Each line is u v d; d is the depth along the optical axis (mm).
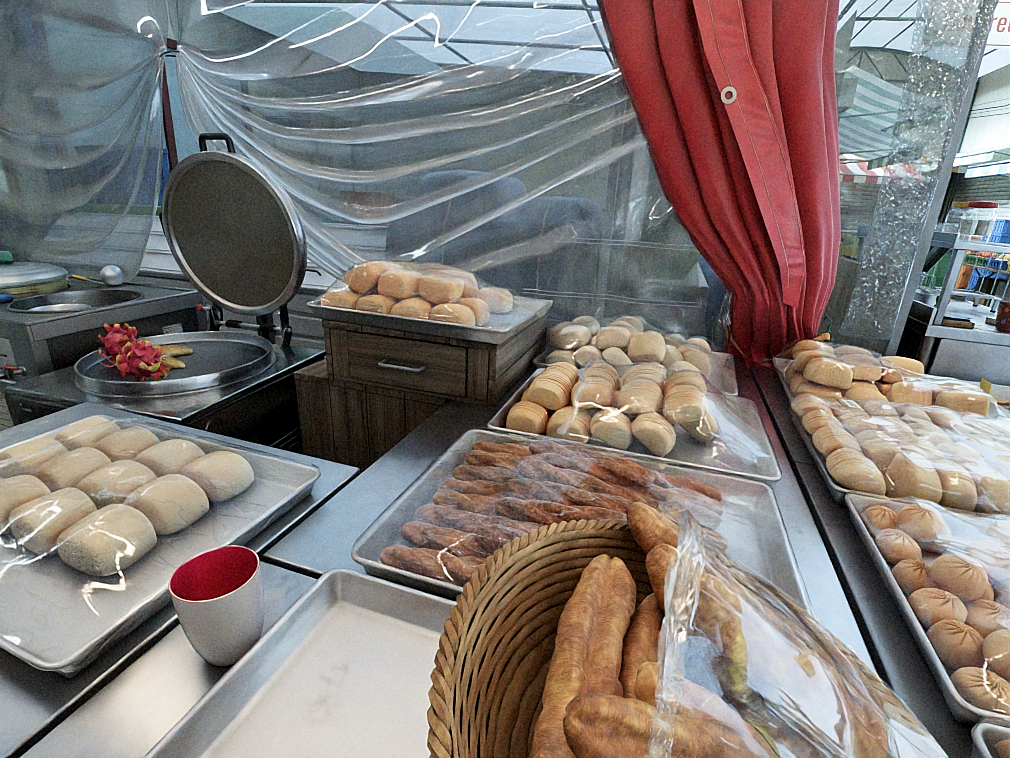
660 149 1551
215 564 518
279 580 614
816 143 1400
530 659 392
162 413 1237
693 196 1563
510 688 365
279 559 651
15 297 1805
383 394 1263
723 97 1373
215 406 1322
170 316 1931
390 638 538
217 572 522
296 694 469
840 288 2288
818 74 1353
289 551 665
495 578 366
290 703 459
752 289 1573
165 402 1302
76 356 1619
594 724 239
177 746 390
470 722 302
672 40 1414
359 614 567
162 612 553
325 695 470
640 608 396
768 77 1364
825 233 1473
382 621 559
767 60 1353
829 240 1479
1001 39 5117
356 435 1337
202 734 411
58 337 1557
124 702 449
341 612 568
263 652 480
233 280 1789
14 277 1791
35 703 439
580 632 335
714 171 1488
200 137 1579
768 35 1338
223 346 1759
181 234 1754
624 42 1488
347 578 580
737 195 1495
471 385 1174
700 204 1566
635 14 1454
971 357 1640
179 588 481
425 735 439
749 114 1388
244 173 1585
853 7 2874
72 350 1604
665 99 1501
